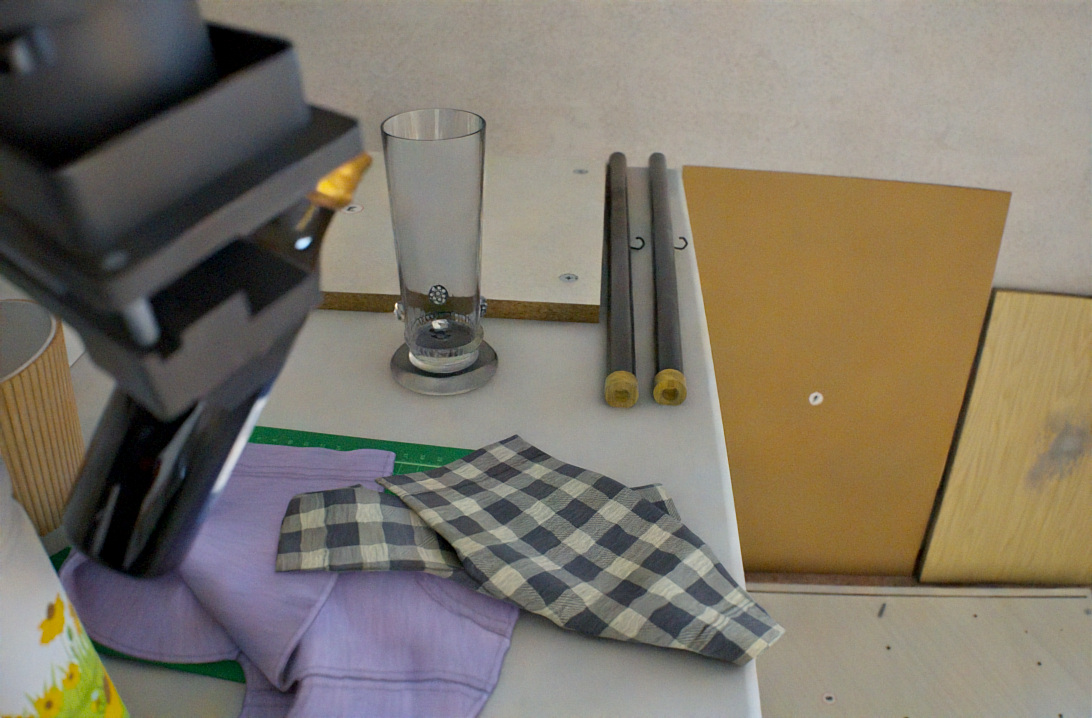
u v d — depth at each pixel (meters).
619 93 1.054
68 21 0.146
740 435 1.265
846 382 1.214
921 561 1.344
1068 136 1.022
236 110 0.168
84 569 0.397
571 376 0.564
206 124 0.164
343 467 0.472
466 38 1.030
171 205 0.165
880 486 1.287
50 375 0.376
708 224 1.128
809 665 1.194
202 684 0.356
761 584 1.329
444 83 1.064
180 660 0.359
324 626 0.362
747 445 1.272
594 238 0.704
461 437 0.509
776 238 1.129
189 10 0.169
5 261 0.184
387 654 0.364
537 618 0.396
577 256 0.675
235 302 0.171
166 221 0.161
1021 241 1.110
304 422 0.518
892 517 1.311
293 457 0.477
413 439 0.506
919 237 1.110
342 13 1.022
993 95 1.006
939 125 1.036
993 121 1.024
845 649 1.216
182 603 0.371
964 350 1.176
